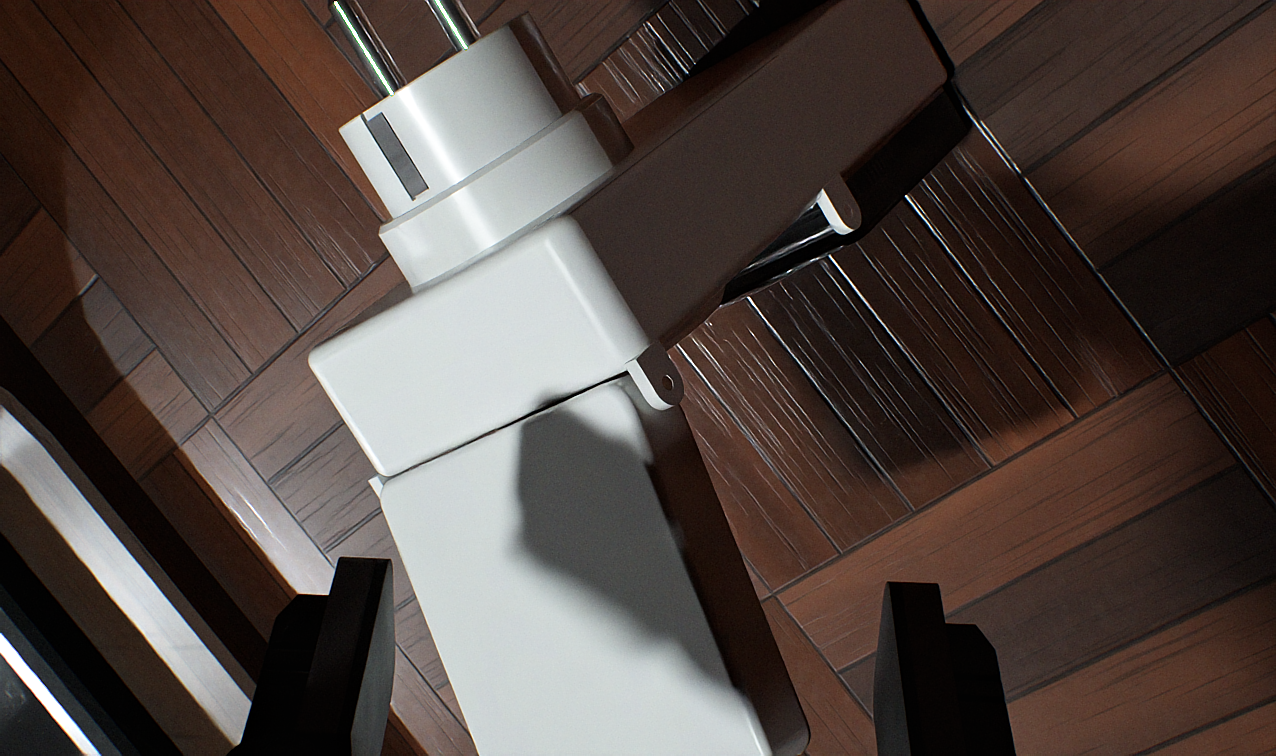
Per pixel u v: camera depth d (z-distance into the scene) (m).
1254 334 0.391
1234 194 0.381
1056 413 0.421
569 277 0.300
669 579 0.302
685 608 0.301
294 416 0.537
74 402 0.580
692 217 0.321
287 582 0.569
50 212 0.549
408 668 0.560
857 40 0.374
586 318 0.302
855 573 0.467
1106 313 0.405
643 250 0.310
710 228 0.324
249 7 0.481
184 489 0.573
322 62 0.477
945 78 0.394
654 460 0.300
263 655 0.583
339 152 0.487
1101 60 0.382
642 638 0.308
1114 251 0.398
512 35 0.325
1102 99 0.385
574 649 0.317
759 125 0.343
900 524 0.454
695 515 0.303
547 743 0.325
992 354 0.422
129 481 0.581
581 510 0.310
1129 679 0.442
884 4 0.385
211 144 0.507
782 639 0.487
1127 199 0.392
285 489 0.552
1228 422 0.402
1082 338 0.410
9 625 0.595
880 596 0.466
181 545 0.582
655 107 0.403
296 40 0.478
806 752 0.500
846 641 0.477
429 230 0.323
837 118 0.361
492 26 0.448
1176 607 0.428
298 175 0.497
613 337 0.302
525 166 0.319
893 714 0.258
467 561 0.327
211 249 0.524
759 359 0.453
